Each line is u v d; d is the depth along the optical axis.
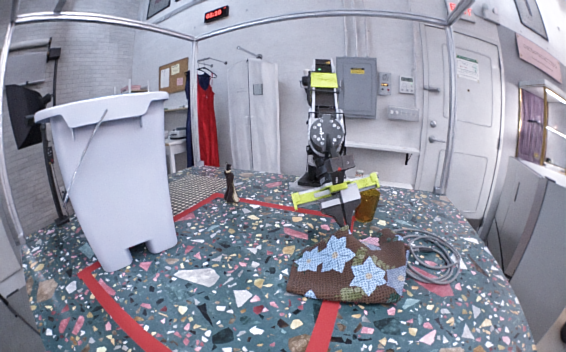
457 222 0.509
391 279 0.309
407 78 1.505
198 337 0.232
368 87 1.584
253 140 2.072
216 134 2.258
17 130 0.638
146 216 0.376
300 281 0.349
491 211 1.441
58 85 1.571
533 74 0.791
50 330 0.125
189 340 0.224
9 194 0.245
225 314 0.281
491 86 1.157
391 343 0.211
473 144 1.408
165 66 2.456
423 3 1.197
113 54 2.323
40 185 1.535
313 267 0.382
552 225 0.334
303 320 0.274
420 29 1.310
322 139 0.366
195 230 0.523
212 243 0.472
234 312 0.287
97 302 0.238
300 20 1.713
